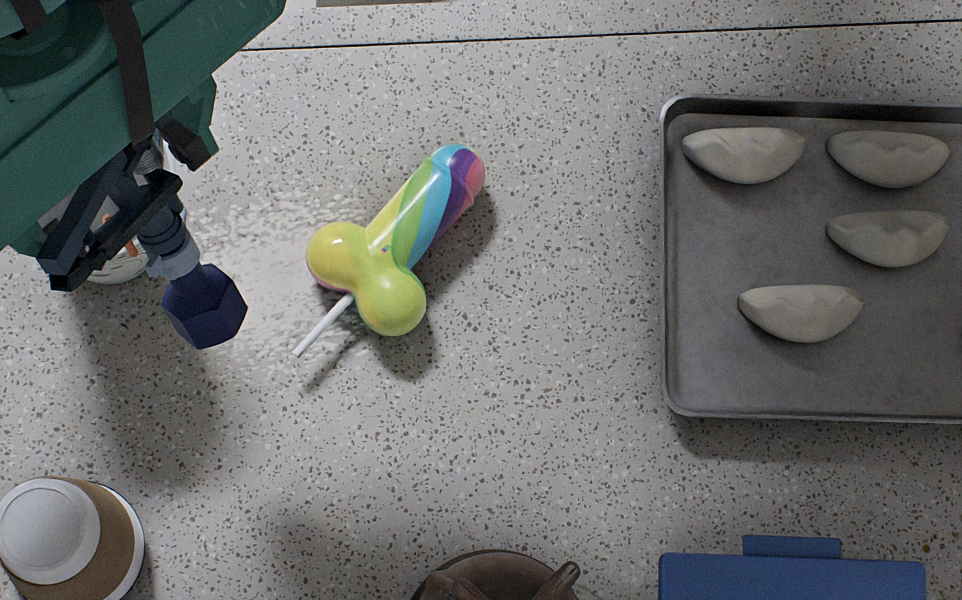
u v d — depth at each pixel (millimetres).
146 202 852
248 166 1048
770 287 1041
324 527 1013
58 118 782
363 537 1013
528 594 937
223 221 1040
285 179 1048
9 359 1015
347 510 1015
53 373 1016
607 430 1036
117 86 796
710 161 1051
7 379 1013
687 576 964
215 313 903
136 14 788
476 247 1050
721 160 1048
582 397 1039
